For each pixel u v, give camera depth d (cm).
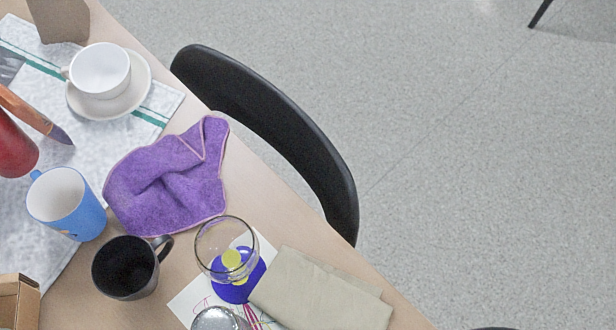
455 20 203.0
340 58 196.8
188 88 113.7
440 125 185.0
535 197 173.8
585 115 185.8
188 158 97.5
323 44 199.4
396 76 193.3
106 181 92.0
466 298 161.1
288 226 93.9
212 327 75.9
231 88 106.6
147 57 108.8
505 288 162.2
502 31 200.7
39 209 86.8
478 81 191.9
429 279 163.6
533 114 186.2
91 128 101.8
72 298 89.4
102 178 97.7
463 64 195.0
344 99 189.7
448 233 169.4
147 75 104.2
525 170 177.7
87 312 88.4
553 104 187.7
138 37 201.9
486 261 165.6
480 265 165.1
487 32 200.6
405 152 181.0
